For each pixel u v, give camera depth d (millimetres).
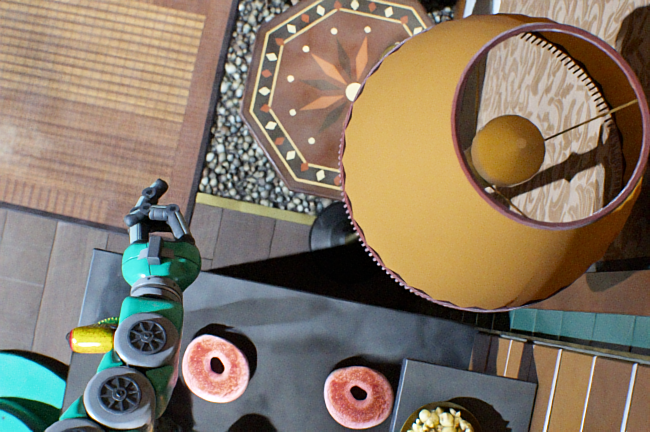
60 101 2220
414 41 798
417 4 1720
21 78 2218
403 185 719
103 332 1162
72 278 2195
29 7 2232
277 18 1702
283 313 1325
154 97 2234
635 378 741
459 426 966
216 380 1286
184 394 1308
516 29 651
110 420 937
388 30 1713
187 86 2241
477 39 678
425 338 1334
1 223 2194
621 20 1010
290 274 2228
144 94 2233
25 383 2124
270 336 1321
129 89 2232
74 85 2225
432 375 981
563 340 992
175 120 2233
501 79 1600
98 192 2209
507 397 984
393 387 1326
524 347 1077
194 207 2226
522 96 1421
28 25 2229
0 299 2181
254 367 1317
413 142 696
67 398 1297
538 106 1321
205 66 2248
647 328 776
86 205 2205
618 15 1024
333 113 1695
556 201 1146
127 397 955
